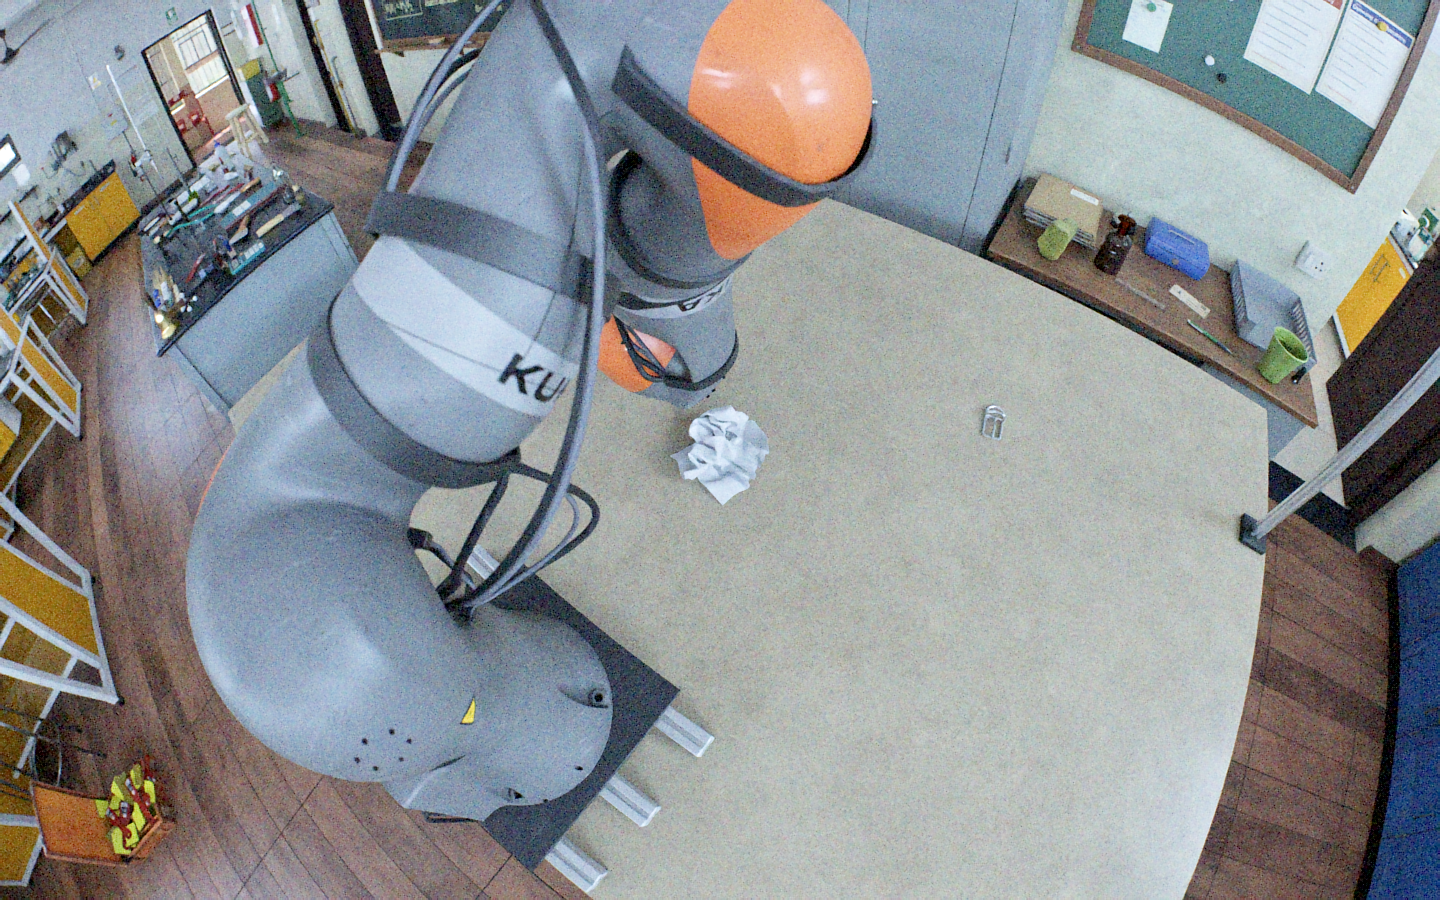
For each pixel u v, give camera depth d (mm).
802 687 613
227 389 1317
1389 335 1527
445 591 340
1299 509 1611
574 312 249
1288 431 1012
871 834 503
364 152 3591
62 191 2635
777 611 671
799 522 747
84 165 2815
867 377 905
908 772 546
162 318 1012
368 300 204
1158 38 975
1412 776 723
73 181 2664
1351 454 494
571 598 674
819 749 566
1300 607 1363
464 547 323
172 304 1094
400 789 361
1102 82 1170
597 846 487
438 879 953
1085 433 839
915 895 454
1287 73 800
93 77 2355
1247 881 840
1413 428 1237
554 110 232
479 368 223
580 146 254
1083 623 647
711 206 299
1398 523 1244
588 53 227
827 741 572
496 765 402
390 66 2878
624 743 535
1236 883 848
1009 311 1016
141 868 620
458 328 212
